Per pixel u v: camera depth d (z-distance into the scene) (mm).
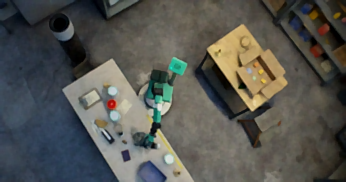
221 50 3270
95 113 2809
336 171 3584
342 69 3685
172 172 2752
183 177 2753
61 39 3060
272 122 3456
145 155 2763
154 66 2822
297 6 3845
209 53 3244
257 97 3176
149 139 2554
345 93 3981
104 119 2804
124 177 2691
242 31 3363
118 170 2700
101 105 2835
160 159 2770
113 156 2727
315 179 3773
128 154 2734
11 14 3590
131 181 2689
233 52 3281
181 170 2767
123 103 2864
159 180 2716
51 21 2936
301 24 4014
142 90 3798
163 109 3766
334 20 3385
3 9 3594
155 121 2536
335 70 4124
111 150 2739
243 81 3205
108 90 2760
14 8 3615
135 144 2735
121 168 2708
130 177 2697
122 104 2860
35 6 3608
